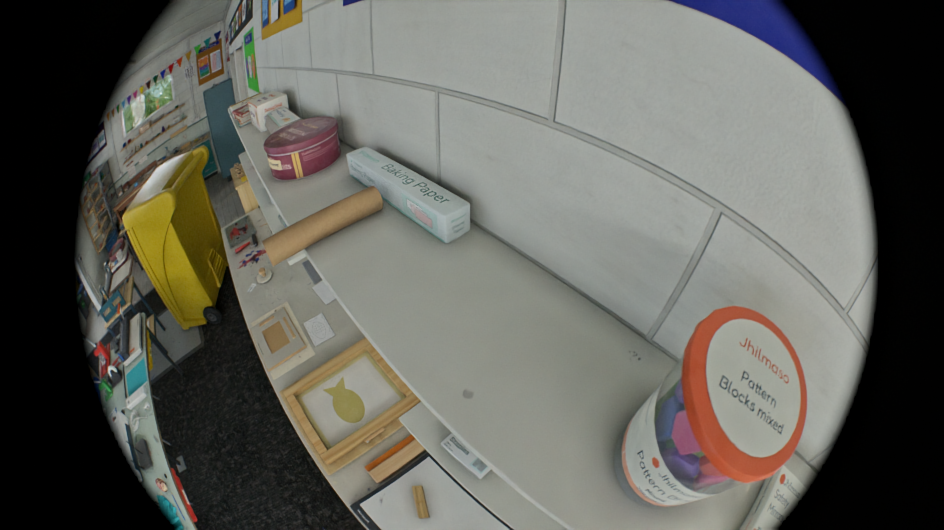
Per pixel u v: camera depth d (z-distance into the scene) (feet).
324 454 2.886
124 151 8.277
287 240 1.444
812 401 0.576
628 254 1.129
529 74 1.058
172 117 10.649
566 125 1.067
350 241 1.621
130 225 4.078
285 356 3.888
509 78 1.130
